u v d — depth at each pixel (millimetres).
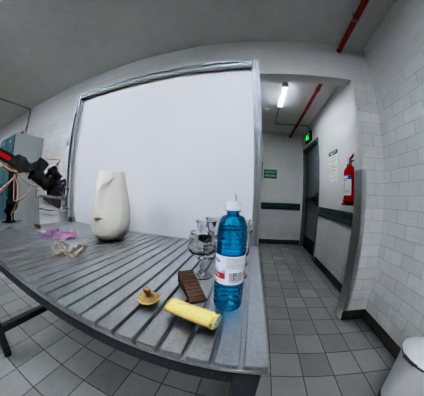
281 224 3845
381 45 828
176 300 331
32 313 751
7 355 515
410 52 597
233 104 934
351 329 1007
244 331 296
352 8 729
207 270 603
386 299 878
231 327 296
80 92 1817
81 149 1179
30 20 746
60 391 473
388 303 845
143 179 1051
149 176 1042
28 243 575
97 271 477
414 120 708
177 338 259
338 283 1686
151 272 527
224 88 943
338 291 1634
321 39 1124
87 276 433
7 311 838
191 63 1457
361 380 562
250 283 484
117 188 817
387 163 1038
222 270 350
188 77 990
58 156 1891
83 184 1170
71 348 771
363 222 1134
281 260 2797
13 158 542
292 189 3787
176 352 226
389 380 425
